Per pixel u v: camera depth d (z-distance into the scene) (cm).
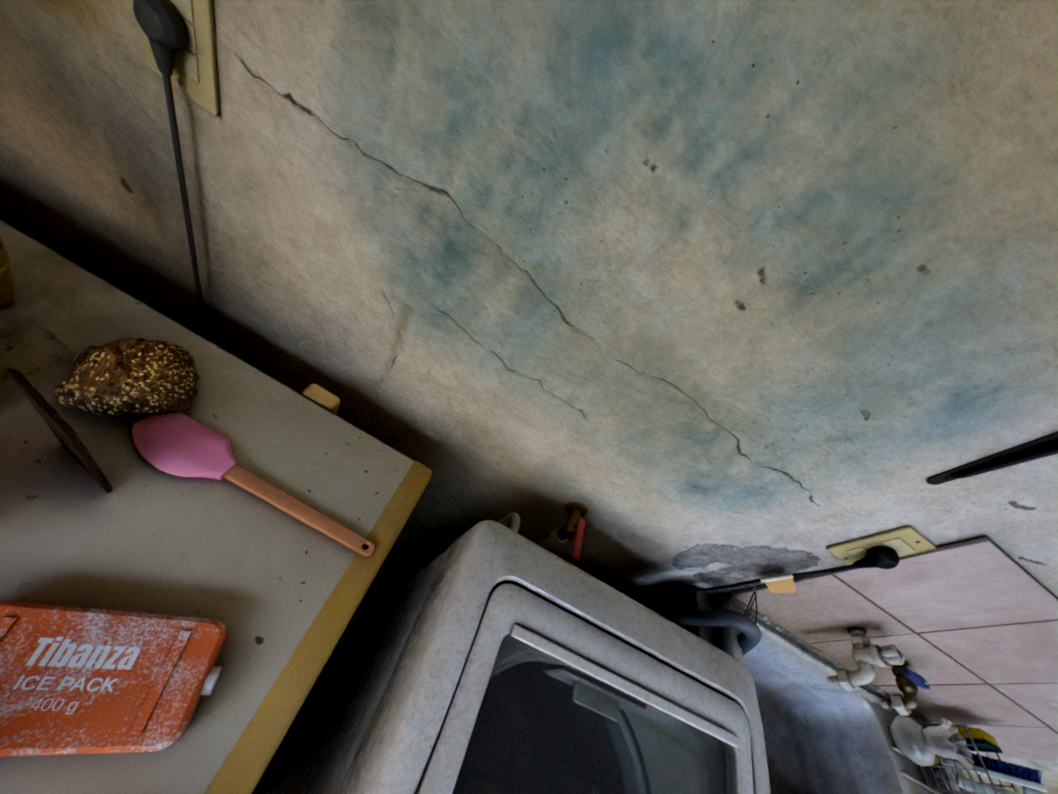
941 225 31.7
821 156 30.8
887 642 76.9
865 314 37.8
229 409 46.7
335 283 52.5
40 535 33.2
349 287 52.3
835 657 87.3
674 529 71.3
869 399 43.8
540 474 70.5
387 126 37.5
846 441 48.4
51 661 28.1
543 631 44.8
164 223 53.1
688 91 30.2
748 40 27.5
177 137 41.7
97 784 28.3
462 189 39.7
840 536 60.8
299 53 35.3
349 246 47.9
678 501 65.4
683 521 68.9
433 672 37.5
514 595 45.0
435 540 103.9
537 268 43.4
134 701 29.2
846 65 27.1
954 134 28.0
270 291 56.7
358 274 50.5
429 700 36.2
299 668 37.6
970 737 83.7
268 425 48.2
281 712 35.3
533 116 33.9
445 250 44.9
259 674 35.9
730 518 64.8
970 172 29.2
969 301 34.8
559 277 43.5
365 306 53.9
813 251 35.3
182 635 32.3
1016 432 42.0
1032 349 36.1
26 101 45.9
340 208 44.7
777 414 48.4
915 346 38.6
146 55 38.2
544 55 31.0
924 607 65.9
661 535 73.8
